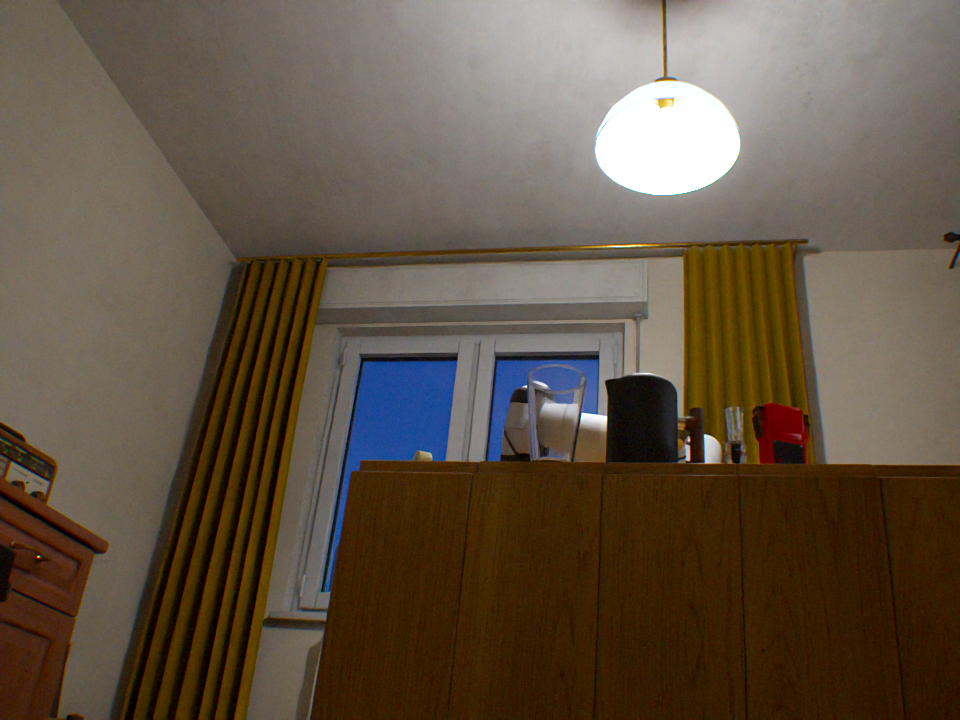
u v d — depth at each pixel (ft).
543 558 3.746
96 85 9.986
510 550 3.787
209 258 12.546
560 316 12.061
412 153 10.983
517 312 12.065
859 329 11.328
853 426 10.723
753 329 11.005
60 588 6.983
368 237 12.577
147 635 10.390
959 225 11.228
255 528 10.727
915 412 10.670
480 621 3.662
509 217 11.922
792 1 8.576
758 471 3.868
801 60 9.198
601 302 11.682
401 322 12.548
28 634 6.600
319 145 10.991
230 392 11.877
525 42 9.329
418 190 11.592
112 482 10.264
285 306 12.279
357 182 11.551
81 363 9.735
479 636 3.632
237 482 11.128
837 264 11.840
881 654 3.334
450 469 4.122
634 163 7.861
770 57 9.204
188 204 11.988
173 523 10.998
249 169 11.494
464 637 3.641
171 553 10.887
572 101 10.006
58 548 6.943
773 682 3.355
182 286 11.834
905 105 9.586
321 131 10.769
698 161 7.765
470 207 11.808
